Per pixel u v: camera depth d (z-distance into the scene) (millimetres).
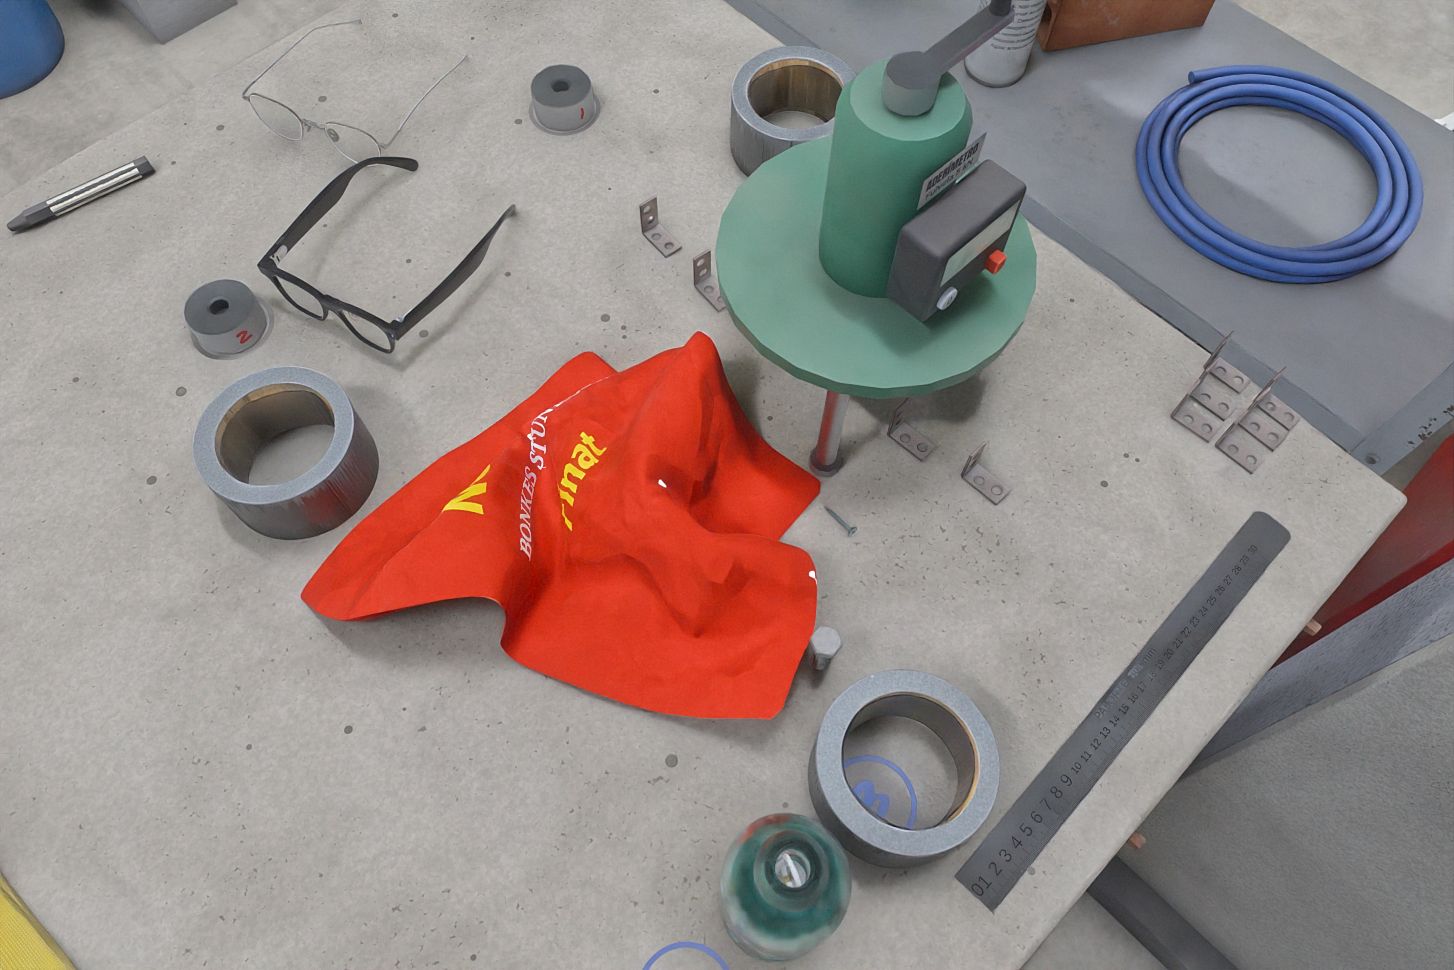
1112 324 780
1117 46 1156
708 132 866
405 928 591
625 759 634
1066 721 646
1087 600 682
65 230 817
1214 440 736
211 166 847
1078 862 609
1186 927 1201
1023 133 1097
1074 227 1041
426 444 732
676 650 655
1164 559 695
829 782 573
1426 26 1963
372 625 672
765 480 713
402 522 701
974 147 552
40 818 618
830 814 578
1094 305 788
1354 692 724
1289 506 713
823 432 680
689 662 651
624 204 831
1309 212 1050
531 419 736
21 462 725
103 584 684
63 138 1824
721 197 835
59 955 581
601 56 906
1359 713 731
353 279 797
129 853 609
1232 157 1083
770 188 673
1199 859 1074
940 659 663
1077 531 704
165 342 770
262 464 725
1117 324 780
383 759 634
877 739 640
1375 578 1085
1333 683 792
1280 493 717
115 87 1880
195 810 620
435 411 744
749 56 906
